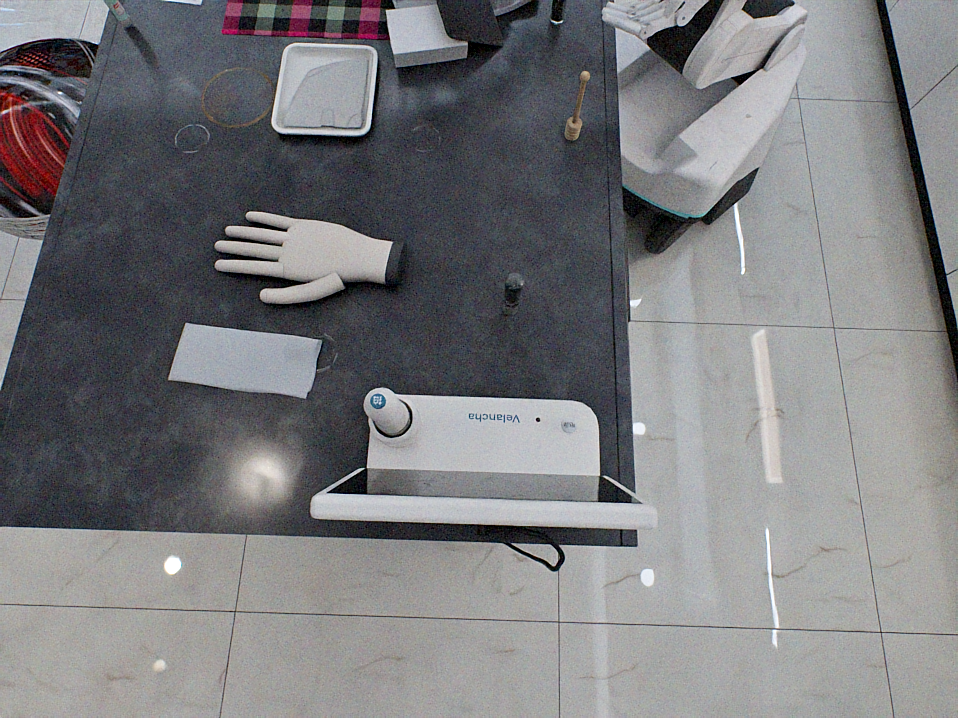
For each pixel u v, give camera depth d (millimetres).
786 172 1739
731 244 1665
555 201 733
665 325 1589
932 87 1603
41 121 953
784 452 1491
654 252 1584
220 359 664
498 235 717
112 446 635
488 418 625
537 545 1415
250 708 1304
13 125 948
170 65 786
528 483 473
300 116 752
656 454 1485
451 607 1371
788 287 1628
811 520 1442
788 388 1541
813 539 1428
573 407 630
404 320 683
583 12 823
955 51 1527
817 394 1537
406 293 693
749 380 1546
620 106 1439
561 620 1366
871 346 1579
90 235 709
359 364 666
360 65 784
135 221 716
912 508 1454
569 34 811
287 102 767
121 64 785
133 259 701
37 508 614
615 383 665
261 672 1325
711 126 1332
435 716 1304
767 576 1402
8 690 1307
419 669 1332
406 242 713
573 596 1382
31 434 637
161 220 717
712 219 1591
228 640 1344
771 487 1464
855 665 1347
